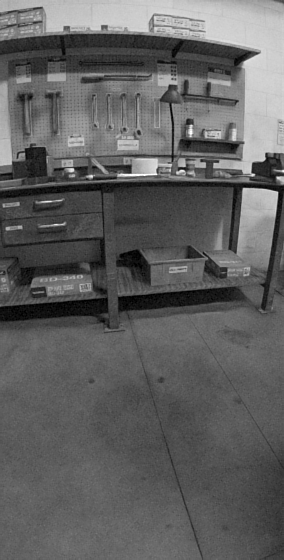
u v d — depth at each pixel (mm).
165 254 2065
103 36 1471
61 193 1390
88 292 1766
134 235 2302
